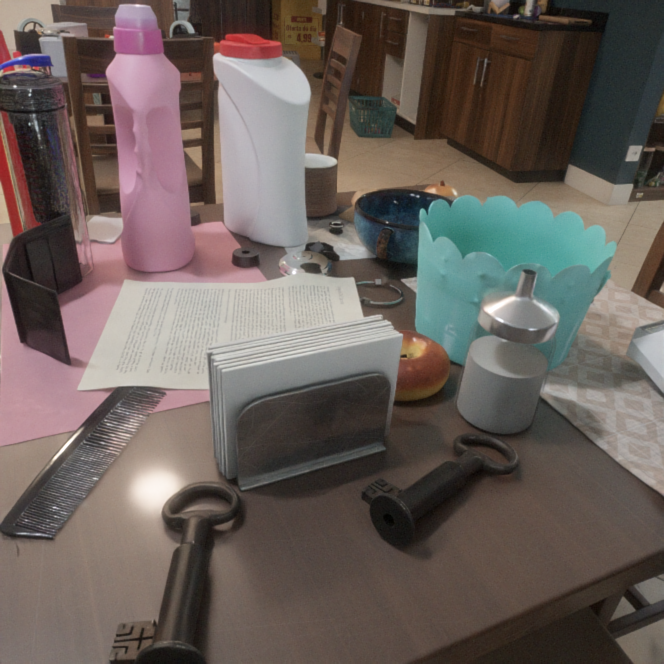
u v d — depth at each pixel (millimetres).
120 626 331
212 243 828
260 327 641
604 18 3350
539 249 676
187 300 683
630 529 431
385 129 4767
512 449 481
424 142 4558
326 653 340
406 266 799
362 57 5475
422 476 465
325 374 432
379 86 5163
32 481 433
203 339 614
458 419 528
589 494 458
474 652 366
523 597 378
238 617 356
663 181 3635
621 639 1160
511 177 3793
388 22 4848
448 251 553
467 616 365
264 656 337
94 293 687
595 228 610
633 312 717
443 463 450
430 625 358
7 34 3960
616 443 510
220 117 798
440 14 4183
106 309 657
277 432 432
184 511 422
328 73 2458
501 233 689
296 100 736
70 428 489
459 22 4069
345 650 342
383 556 399
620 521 437
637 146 3325
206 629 349
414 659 341
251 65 743
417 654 343
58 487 431
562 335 571
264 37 8447
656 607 967
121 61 639
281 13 7910
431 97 4476
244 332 631
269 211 808
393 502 394
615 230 3126
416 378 529
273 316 663
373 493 424
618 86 3327
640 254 2860
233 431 423
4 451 463
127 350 590
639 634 1171
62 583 369
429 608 368
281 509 429
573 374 596
